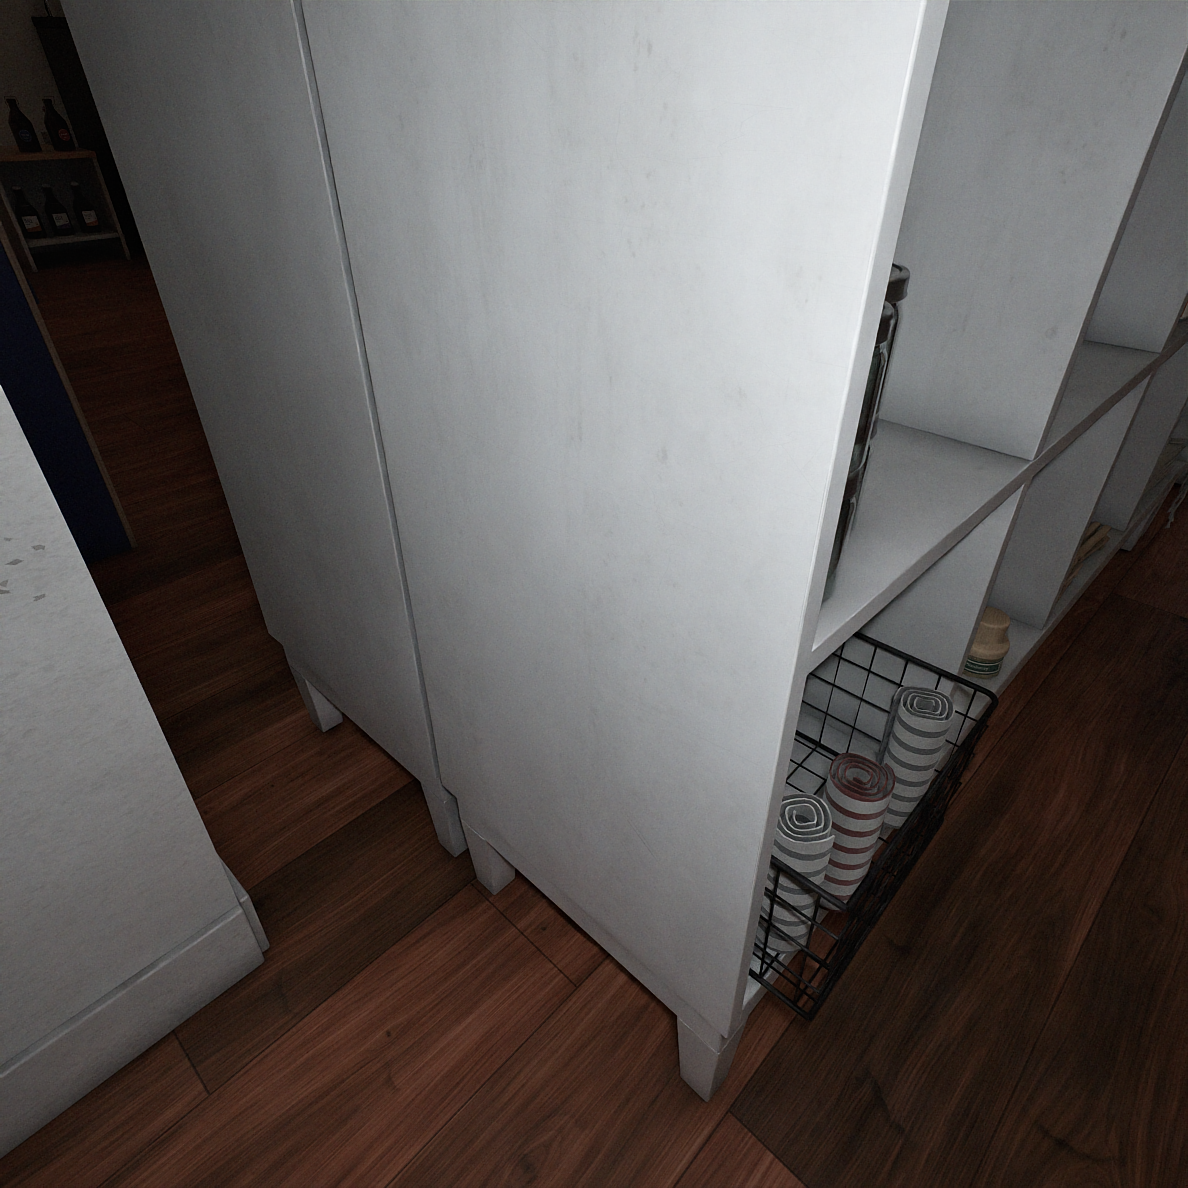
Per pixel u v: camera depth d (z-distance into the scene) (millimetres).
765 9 289
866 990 862
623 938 704
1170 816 1059
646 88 335
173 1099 779
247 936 853
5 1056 715
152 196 737
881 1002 852
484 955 894
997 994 861
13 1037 713
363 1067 799
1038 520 1008
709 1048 697
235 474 908
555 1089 782
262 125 556
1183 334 904
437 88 421
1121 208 533
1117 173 527
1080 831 1037
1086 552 1181
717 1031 673
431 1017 839
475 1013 842
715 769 502
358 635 852
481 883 970
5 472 534
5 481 536
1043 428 620
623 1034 824
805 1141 747
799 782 845
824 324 323
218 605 1457
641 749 553
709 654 459
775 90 298
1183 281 813
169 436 2089
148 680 1285
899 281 443
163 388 2380
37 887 670
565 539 511
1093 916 938
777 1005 848
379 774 1116
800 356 336
